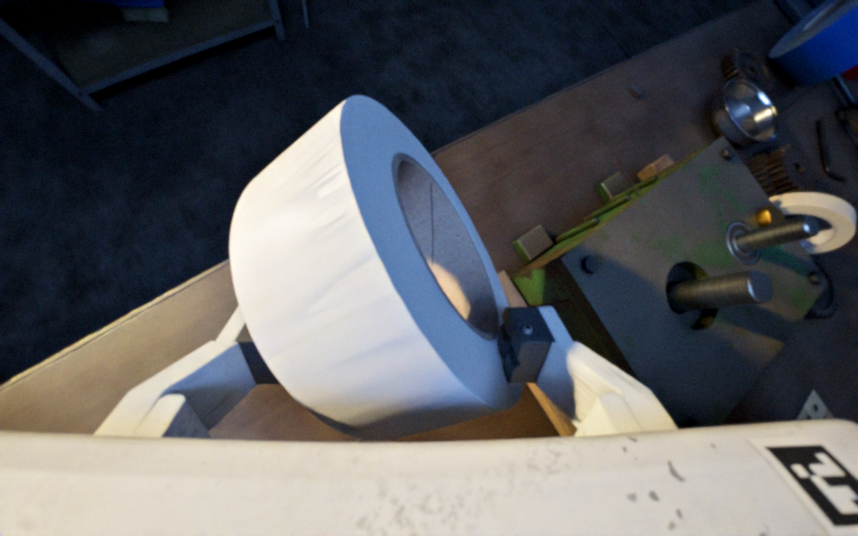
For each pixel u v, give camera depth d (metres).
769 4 0.462
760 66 0.395
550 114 0.321
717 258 0.210
